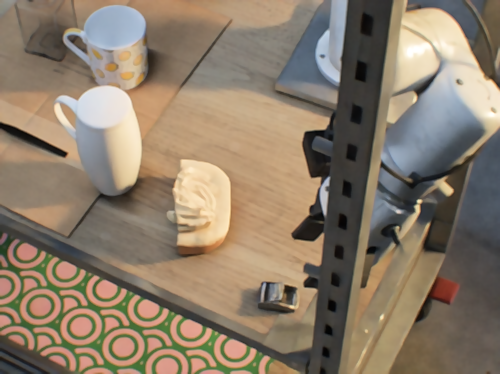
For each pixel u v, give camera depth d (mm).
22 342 1681
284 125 1438
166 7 1564
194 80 1485
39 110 1450
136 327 1697
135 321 1704
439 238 1853
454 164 1043
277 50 1518
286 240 1330
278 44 1525
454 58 1036
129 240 1331
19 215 1353
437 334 1982
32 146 1413
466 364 1945
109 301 1725
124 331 1693
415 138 1033
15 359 1706
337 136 898
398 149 1051
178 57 1505
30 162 1398
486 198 2164
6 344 1679
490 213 2142
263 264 1310
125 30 1481
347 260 1029
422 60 1008
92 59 1435
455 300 2025
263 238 1332
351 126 880
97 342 1682
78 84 1477
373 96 840
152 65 1497
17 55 1510
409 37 1001
